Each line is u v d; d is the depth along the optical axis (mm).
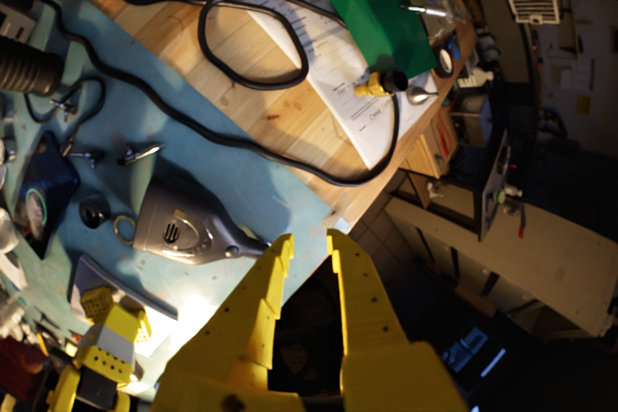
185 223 109
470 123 480
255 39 118
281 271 71
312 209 199
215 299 188
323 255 228
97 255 108
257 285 55
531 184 1930
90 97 66
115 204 110
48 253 66
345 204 217
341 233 76
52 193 61
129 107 92
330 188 202
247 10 101
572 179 1001
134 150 107
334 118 176
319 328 822
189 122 117
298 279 226
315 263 227
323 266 1343
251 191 167
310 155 180
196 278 170
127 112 92
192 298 175
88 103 67
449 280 2646
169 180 103
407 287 2165
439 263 1337
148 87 90
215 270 176
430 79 208
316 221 206
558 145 1013
